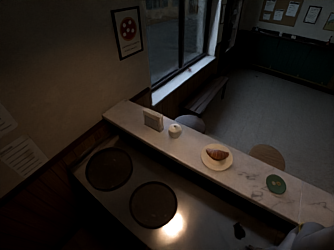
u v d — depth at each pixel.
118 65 1.248
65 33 0.814
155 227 0.825
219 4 2.329
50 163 1.033
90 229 1.580
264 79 3.907
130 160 1.172
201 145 1.013
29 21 0.651
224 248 0.745
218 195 0.965
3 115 0.710
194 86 2.706
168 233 0.818
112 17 1.001
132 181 1.062
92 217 1.677
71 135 1.130
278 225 0.798
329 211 0.652
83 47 0.942
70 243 1.466
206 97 2.525
